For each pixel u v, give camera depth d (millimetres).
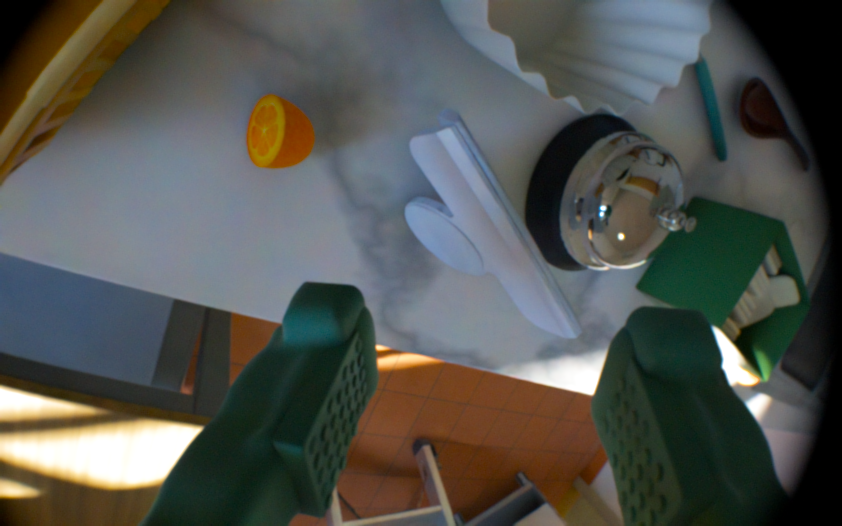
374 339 89
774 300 260
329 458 70
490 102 171
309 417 64
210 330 456
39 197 128
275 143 129
